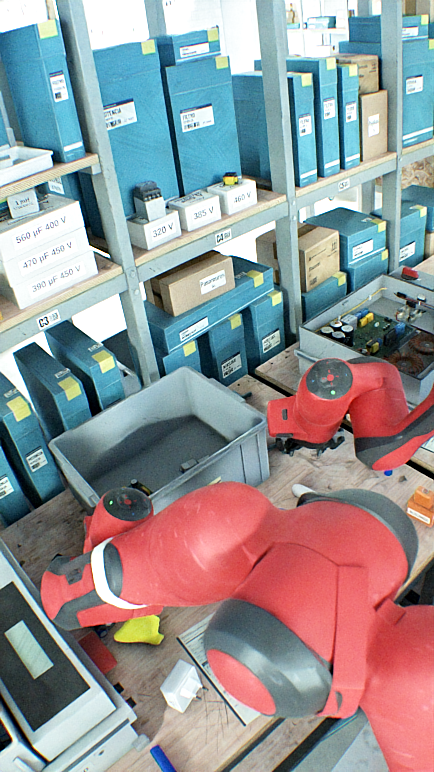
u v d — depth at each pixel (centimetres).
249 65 736.7
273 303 161.5
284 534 46.6
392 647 38.7
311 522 46.3
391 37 151.8
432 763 37.3
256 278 155.2
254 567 45.3
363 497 47.7
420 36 161.7
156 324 140.2
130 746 80.8
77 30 92.2
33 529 121.4
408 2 169.3
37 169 101.1
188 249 131.8
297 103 137.3
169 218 127.2
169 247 128.2
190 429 142.4
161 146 129.5
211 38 127.0
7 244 102.8
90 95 99.7
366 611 39.5
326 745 146.8
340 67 142.7
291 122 140.9
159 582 53.4
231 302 151.7
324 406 86.0
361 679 36.8
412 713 36.5
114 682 91.3
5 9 538.4
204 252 135.6
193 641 96.7
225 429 133.9
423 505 108.5
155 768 78.7
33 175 100.3
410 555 45.8
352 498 47.8
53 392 124.6
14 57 99.0
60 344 137.4
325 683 37.0
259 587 41.3
